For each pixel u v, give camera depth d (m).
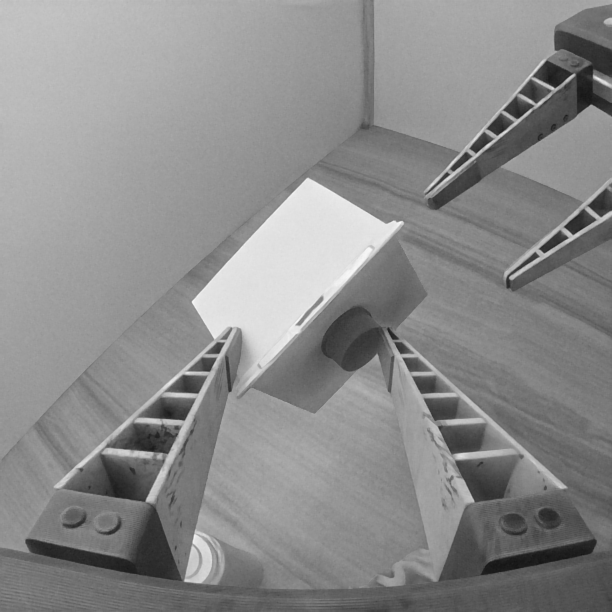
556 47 0.164
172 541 0.067
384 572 0.505
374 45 1.013
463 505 0.062
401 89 1.068
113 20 0.481
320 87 0.955
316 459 0.619
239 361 0.143
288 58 0.817
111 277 0.712
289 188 1.036
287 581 0.507
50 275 0.599
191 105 0.683
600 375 0.654
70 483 0.063
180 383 0.107
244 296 0.159
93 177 0.591
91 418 0.680
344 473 0.602
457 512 0.064
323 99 0.988
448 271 0.831
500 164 0.168
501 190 0.986
